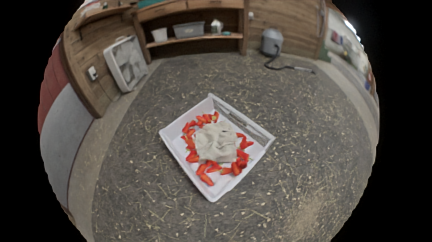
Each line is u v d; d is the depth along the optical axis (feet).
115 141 2.363
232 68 4.288
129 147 2.249
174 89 3.551
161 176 1.845
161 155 2.118
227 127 2.249
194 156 1.973
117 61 2.774
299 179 1.578
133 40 3.348
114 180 1.733
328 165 1.581
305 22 4.054
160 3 3.149
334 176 1.378
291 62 4.922
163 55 6.226
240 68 4.273
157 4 3.161
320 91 3.239
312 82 3.642
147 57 5.156
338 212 0.779
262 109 2.753
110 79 3.327
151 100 3.282
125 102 3.373
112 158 2.058
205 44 6.038
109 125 2.734
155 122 2.689
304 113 2.577
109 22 2.440
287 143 2.086
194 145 1.950
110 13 2.086
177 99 3.201
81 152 2.107
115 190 1.599
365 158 1.118
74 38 1.184
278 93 3.156
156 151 2.178
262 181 1.684
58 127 1.350
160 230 1.228
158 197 1.599
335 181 1.299
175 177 1.834
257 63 4.613
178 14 4.634
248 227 1.229
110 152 2.158
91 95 2.471
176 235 1.193
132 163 2.002
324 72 4.507
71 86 1.800
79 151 2.123
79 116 2.229
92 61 2.310
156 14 3.549
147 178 1.813
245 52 5.055
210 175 1.810
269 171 1.779
